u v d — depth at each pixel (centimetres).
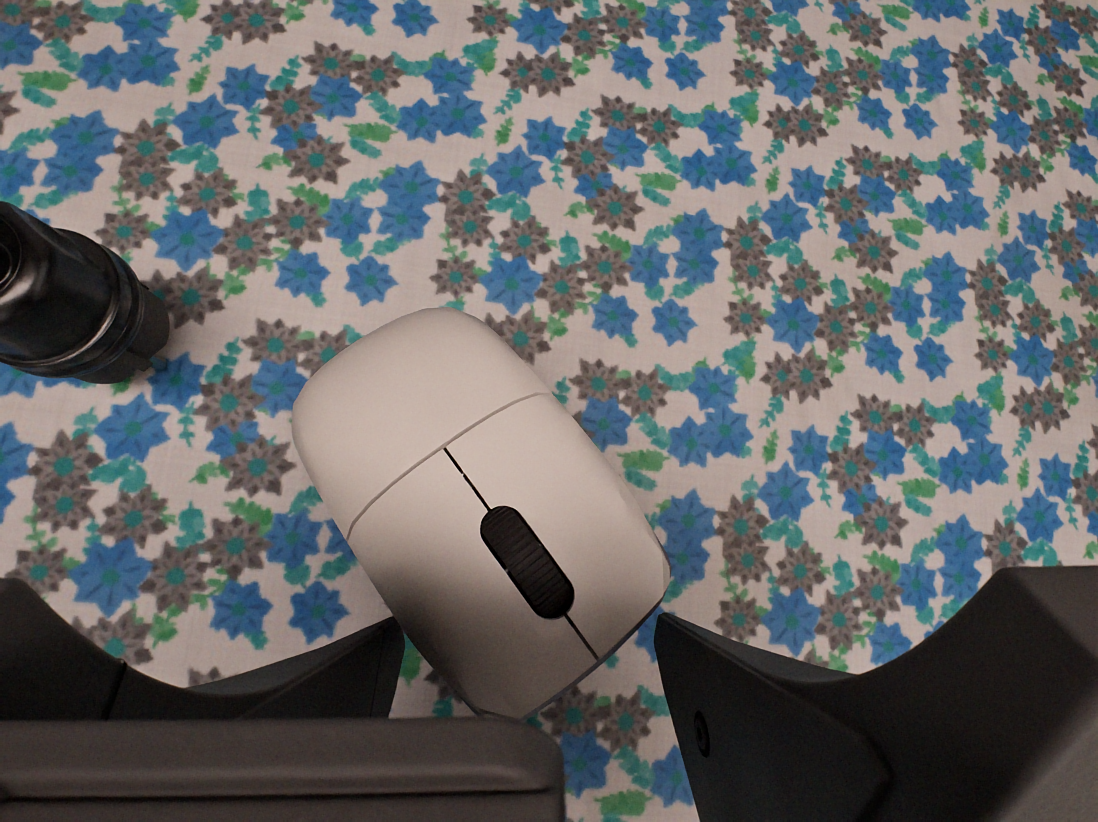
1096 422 25.6
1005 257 26.5
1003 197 27.2
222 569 18.9
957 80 28.1
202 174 21.2
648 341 22.8
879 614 22.3
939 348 25.0
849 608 22.1
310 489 19.8
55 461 18.7
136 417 19.3
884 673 5.9
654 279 23.4
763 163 25.3
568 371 22.1
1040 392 25.4
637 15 25.7
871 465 23.4
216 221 21.0
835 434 23.4
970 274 26.0
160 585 18.5
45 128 20.6
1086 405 25.7
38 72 20.9
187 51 22.0
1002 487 24.2
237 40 22.4
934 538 23.2
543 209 23.1
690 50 25.8
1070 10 30.4
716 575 21.5
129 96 21.3
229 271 20.7
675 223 24.0
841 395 23.8
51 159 20.4
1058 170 28.1
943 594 22.9
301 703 8.6
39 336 13.7
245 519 19.3
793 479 22.7
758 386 23.2
